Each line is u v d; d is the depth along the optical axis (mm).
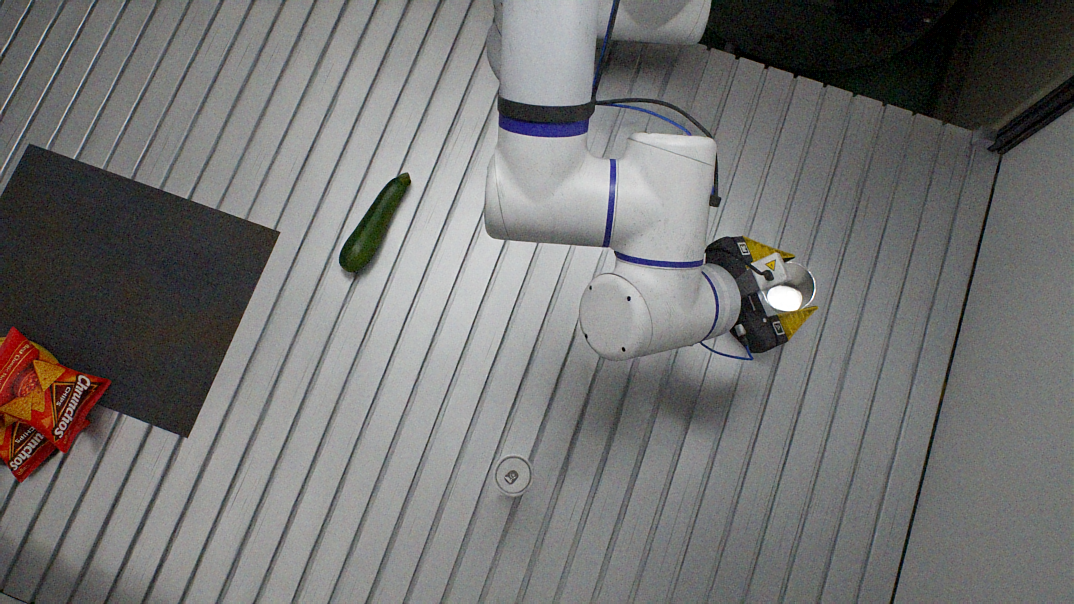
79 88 1370
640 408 1245
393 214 1317
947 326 1273
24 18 1406
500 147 801
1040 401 991
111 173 1331
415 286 1289
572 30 725
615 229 809
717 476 1221
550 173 785
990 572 971
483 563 1193
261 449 1231
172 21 1397
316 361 1262
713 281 883
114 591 1196
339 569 1192
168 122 1354
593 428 1238
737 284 935
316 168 1335
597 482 1231
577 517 1208
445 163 1337
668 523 1206
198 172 1334
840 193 1324
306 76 1373
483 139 1347
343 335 1271
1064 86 1151
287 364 1262
